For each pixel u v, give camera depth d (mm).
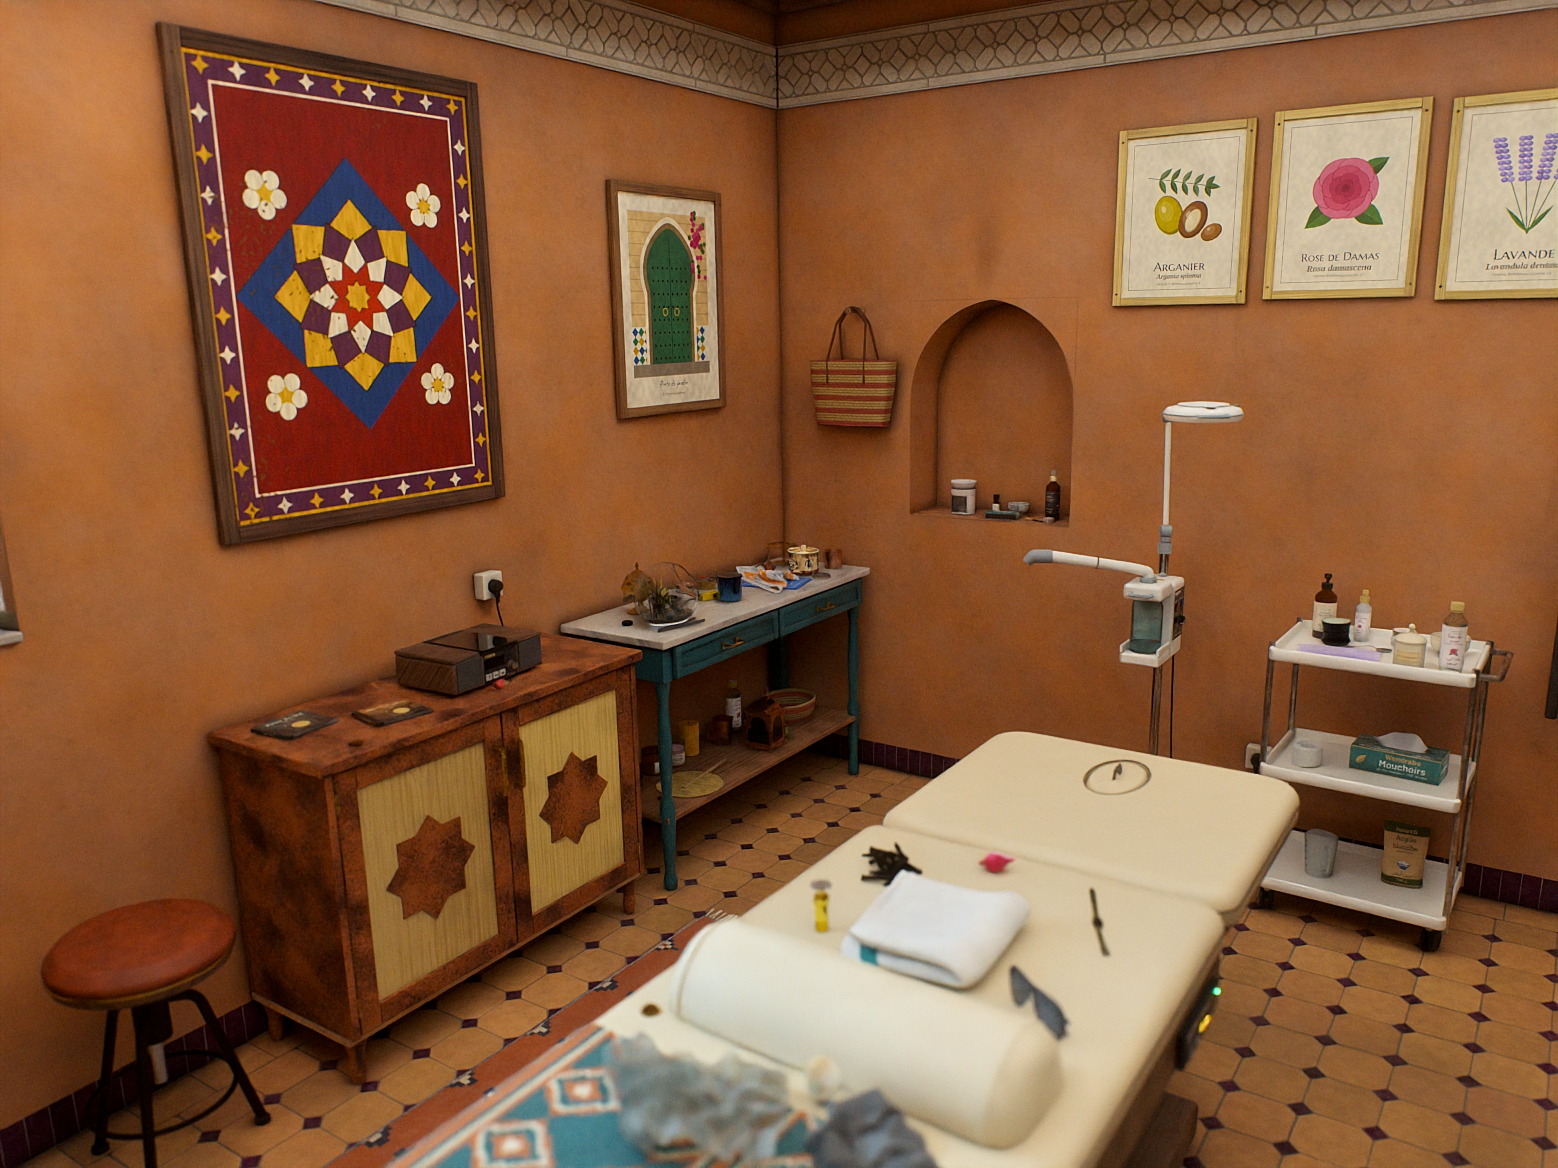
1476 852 3483
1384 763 3310
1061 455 4178
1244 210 3473
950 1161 1410
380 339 2982
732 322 4210
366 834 2641
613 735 3308
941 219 4021
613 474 3781
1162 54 3520
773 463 4524
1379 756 3315
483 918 2970
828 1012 1578
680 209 3889
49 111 2303
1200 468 3708
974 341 4274
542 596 3577
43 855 2451
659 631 3520
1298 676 3667
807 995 1606
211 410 2622
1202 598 3784
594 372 3656
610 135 3597
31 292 2314
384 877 2696
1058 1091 1522
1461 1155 2436
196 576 2661
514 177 3300
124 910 2448
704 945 1724
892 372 4163
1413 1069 2714
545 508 3545
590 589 3750
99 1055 2595
